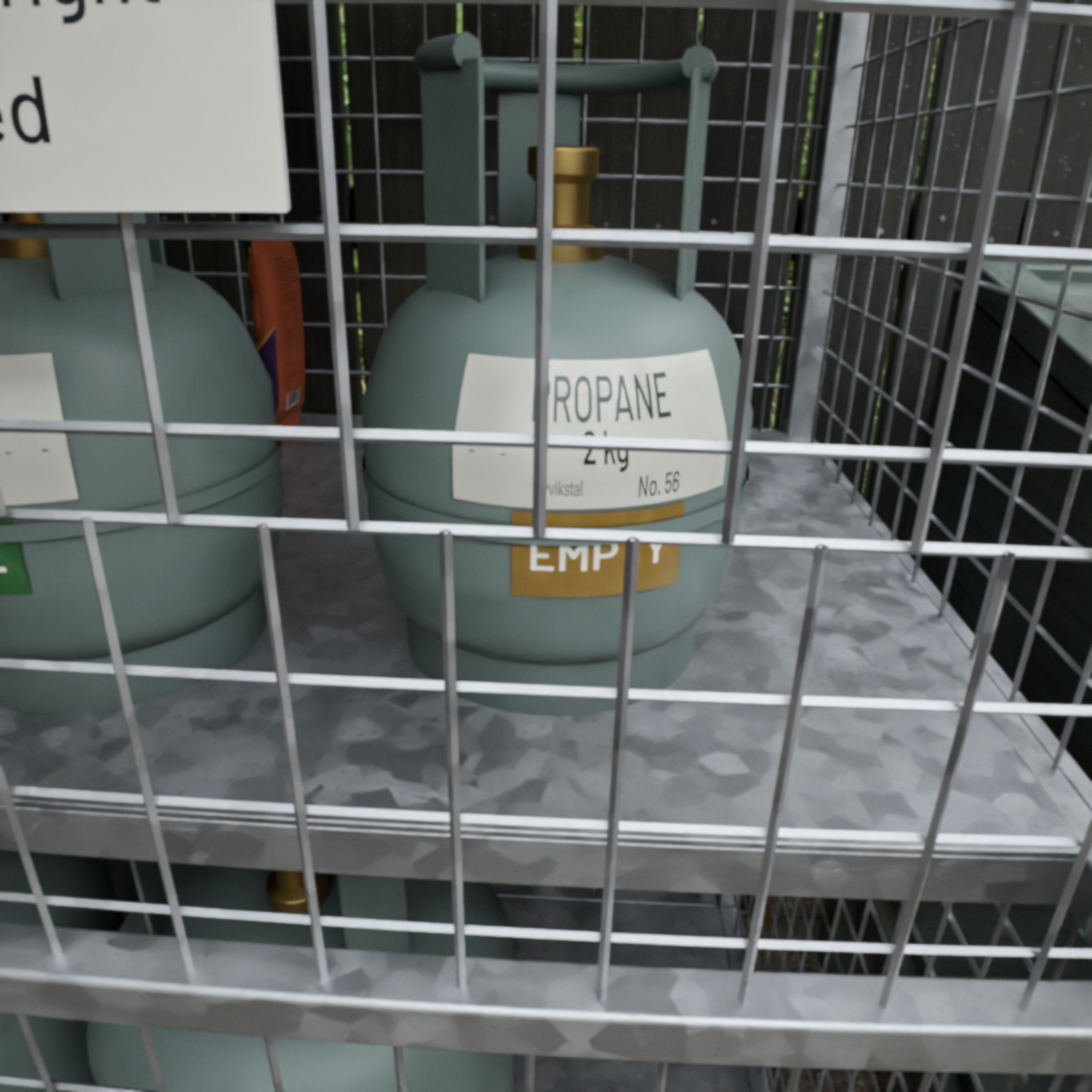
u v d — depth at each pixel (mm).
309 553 592
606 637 395
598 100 889
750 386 207
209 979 298
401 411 376
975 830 352
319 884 571
